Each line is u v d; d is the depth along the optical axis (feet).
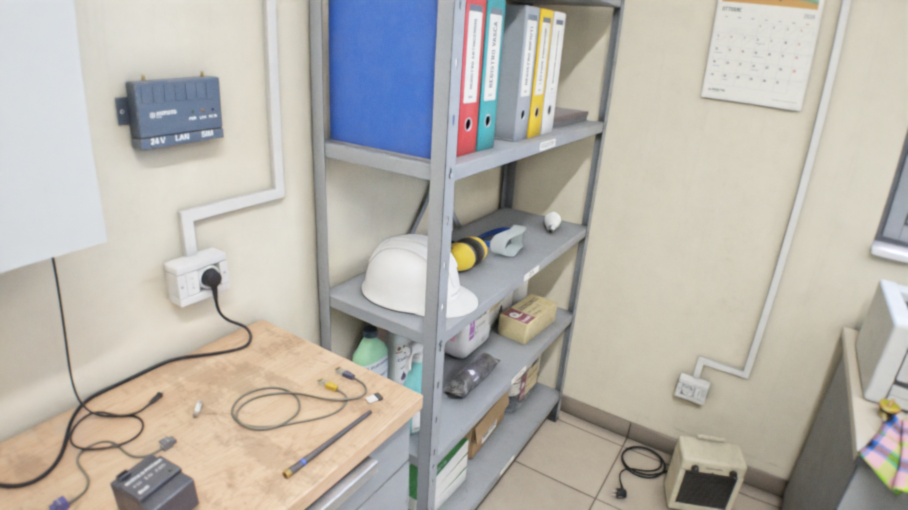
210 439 2.695
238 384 3.144
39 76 1.821
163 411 2.858
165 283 3.184
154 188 2.974
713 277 5.938
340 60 3.602
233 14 3.105
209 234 3.371
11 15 1.677
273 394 3.069
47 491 2.240
